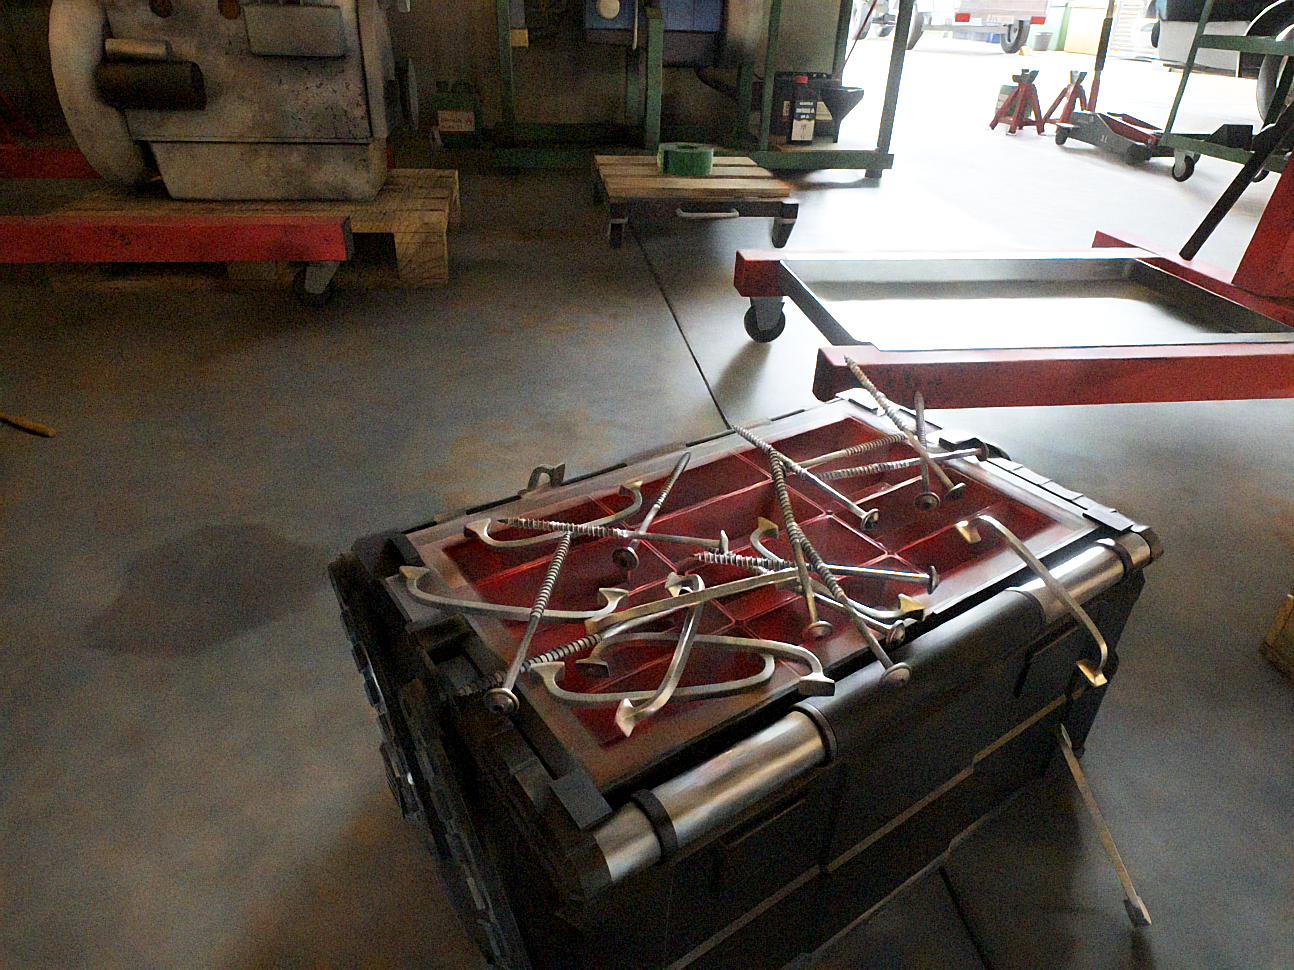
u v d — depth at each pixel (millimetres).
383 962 572
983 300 1470
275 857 637
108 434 1210
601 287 1881
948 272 1553
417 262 1802
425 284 1828
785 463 684
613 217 2056
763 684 473
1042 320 1387
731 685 465
